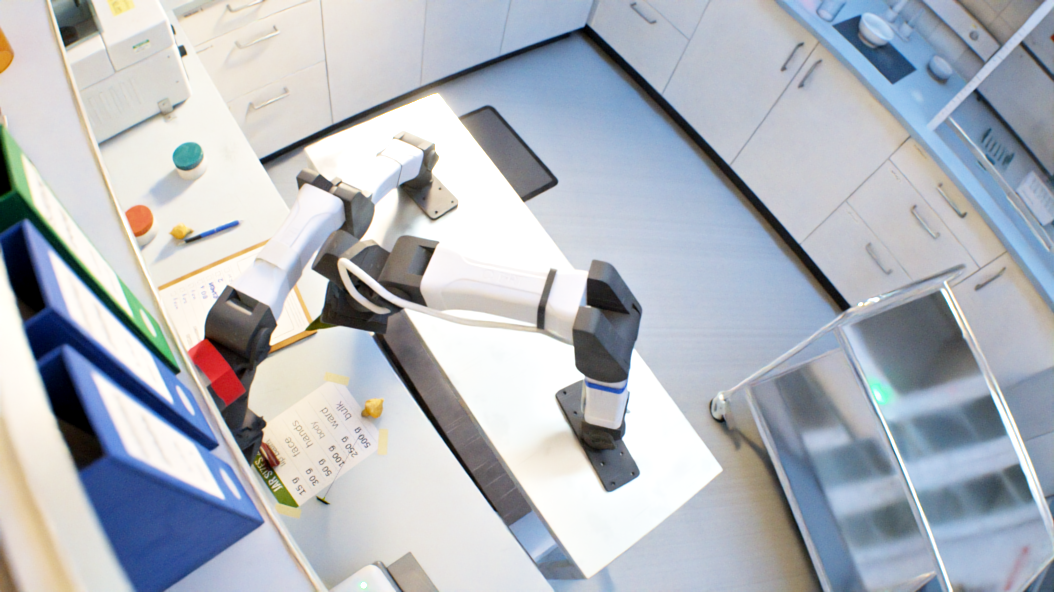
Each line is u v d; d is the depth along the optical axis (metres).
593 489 1.012
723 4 2.055
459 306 0.700
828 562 1.742
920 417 1.424
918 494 1.331
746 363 2.255
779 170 2.283
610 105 2.666
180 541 0.369
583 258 2.301
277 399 0.999
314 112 2.070
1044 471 1.964
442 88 2.522
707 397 2.165
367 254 0.722
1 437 0.126
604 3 2.538
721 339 2.276
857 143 1.924
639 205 2.458
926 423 1.421
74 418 0.275
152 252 1.056
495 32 2.342
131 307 0.437
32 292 0.287
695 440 1.082
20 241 0.256
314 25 1.731
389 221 1.144
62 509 0.127
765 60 2.052
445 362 1.053
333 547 0.921
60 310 0.245
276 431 0.977
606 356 0.659
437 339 1.067
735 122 2.336
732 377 2.219
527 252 1.173
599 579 1.836
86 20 1.050
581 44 2.808
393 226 1.141
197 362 0.673
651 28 2.410
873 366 1.456
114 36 0.955
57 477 0.135
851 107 1.867
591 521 0.989
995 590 1.261
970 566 1.277
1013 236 1.601
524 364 1.080
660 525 1.943
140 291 0.546
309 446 0.979
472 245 1.156
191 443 0.392
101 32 0.955
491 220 1.187
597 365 0.686
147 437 0.287
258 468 0.946
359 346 1.067
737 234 2.502
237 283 0.704
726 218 2.526
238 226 1.113
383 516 0.958
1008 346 1.768
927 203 1.809
